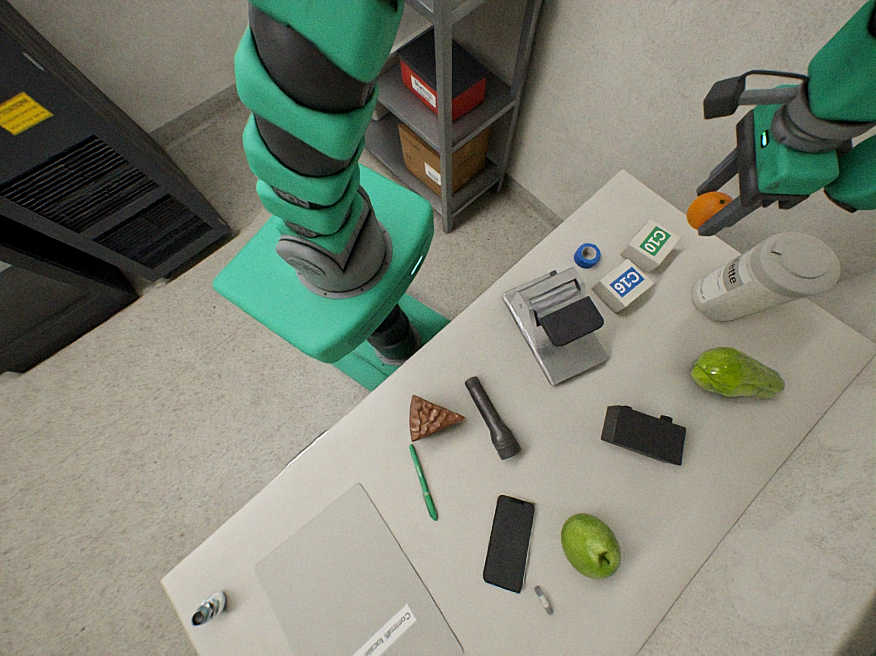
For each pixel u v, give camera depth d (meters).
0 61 0.917
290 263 0.507
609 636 0.554
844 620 0.402
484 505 0.611
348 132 0.278
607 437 0.615
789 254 0.550
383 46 0.236
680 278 0.731
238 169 1.929
